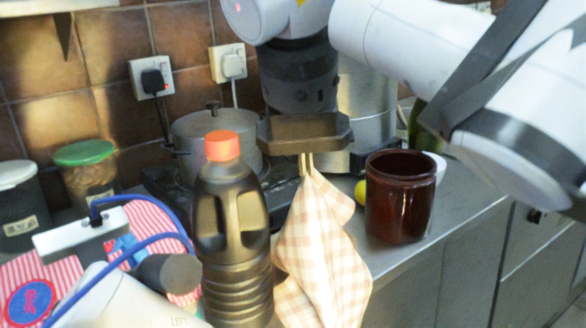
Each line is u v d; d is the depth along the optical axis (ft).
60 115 2.974
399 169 2.805
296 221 1.969
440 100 0.888
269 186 2.916
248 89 3.834
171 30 3.253
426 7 1.008
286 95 1.469
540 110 0.716
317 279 1.920
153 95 3.158
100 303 1.002
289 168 3.154
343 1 1.105
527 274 4.062
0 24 2.613
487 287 3.544
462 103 0.813
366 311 2.501
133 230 2.298
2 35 2.636
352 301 2.245
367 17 1.064
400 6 1.029
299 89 1.443
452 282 3.096
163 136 3.487
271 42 1.393
